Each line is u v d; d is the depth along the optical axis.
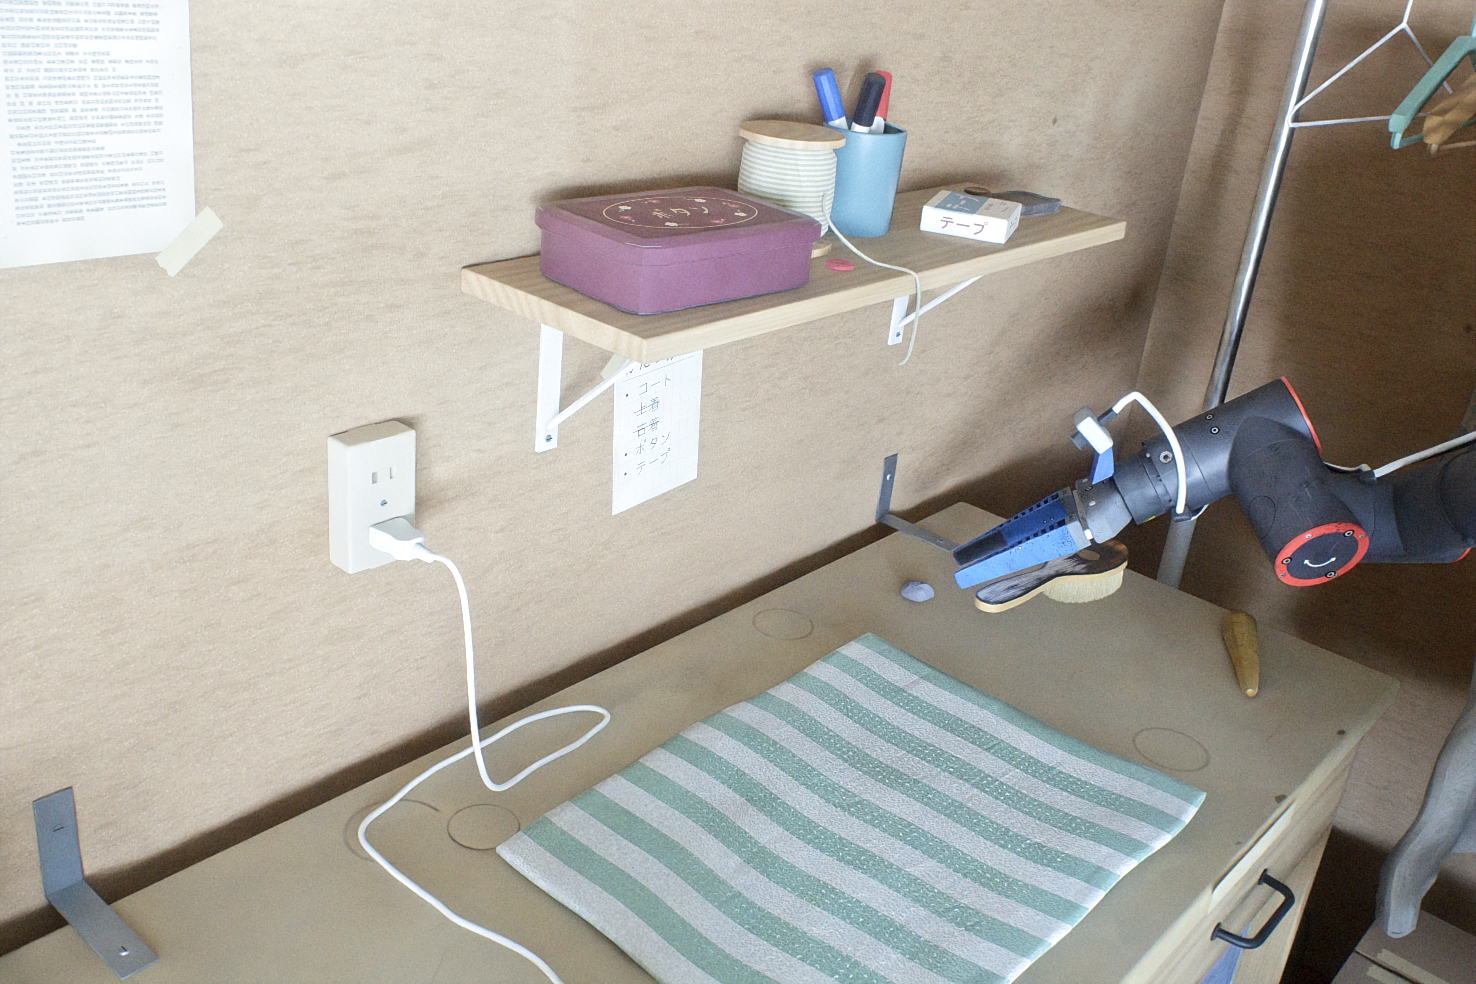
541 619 1.171
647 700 1.169
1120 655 1.320
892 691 1.204
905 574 1.429
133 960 0.848
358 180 0.888
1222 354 1.580
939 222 1.208
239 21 0.792
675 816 1.018
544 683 1.203
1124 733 1.197
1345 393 1.794
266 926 0.888
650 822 1.009
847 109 1.251
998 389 1.664
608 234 0.903
